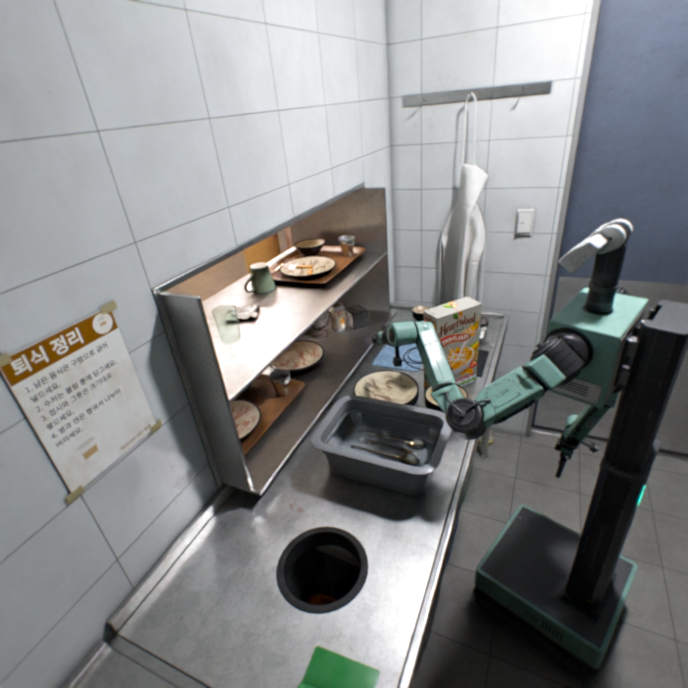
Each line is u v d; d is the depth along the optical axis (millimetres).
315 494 1199
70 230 735
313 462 1307
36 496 744
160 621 935
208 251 1041
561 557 1611
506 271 2104
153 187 874
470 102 1823
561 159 1787
